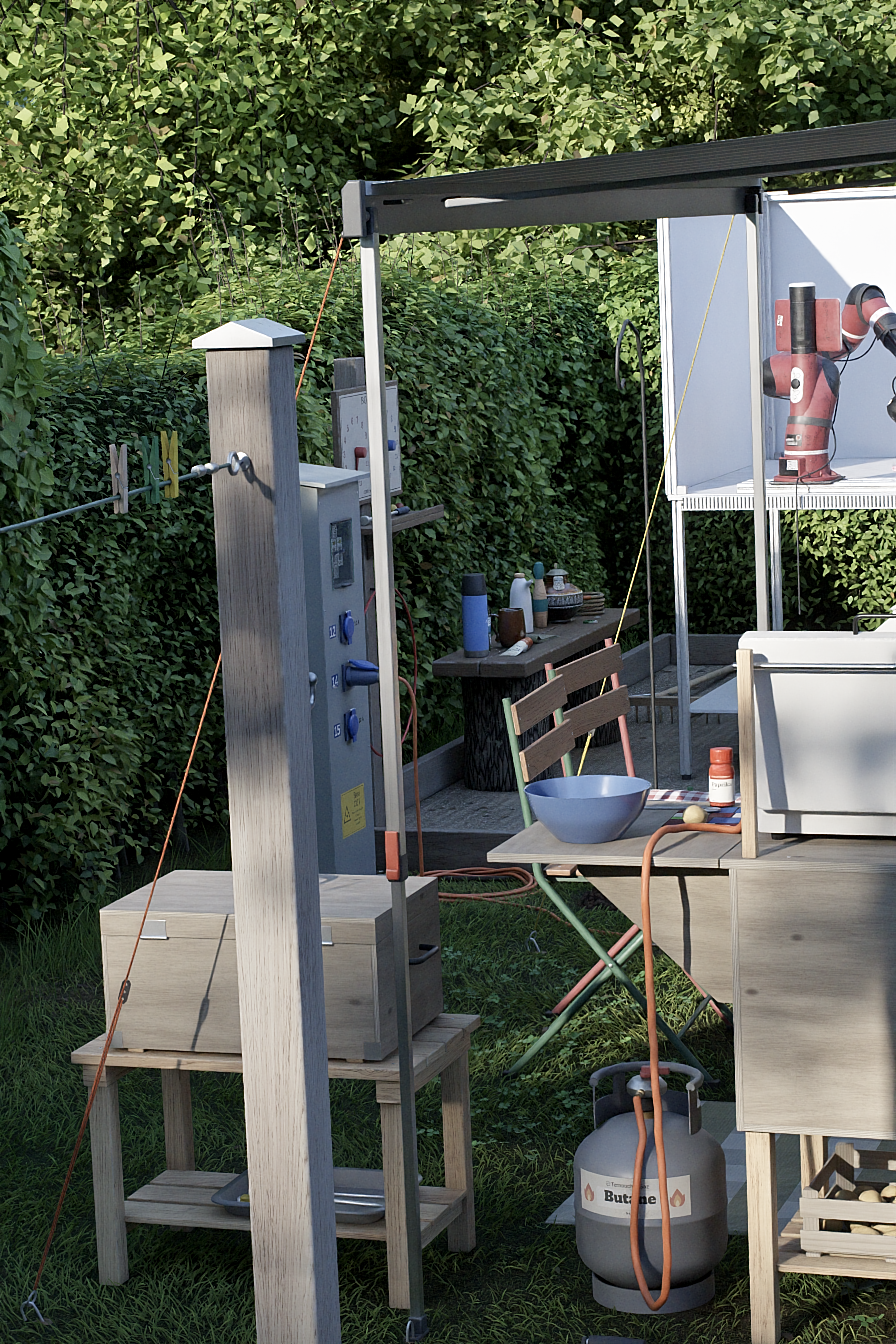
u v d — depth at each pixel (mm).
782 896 4977
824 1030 4986
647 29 14863
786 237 11092
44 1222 5859
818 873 4952
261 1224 3777
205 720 9578
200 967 5394
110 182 13611
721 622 13198
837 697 4974
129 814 9238
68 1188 6113
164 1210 5569
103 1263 5538
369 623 9308
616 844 5153
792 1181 5959
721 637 12625
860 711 4969
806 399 9876
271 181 14328
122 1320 5362
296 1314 3779
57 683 8318
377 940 5293
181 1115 5783
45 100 13177
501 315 12579
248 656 3674
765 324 11135
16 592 8141
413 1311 5218
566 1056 6913
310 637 8224
